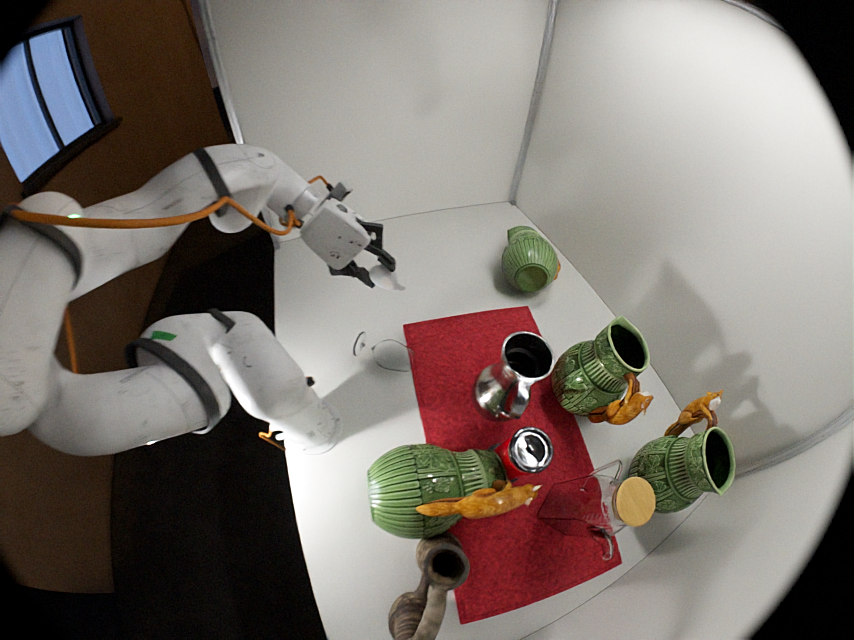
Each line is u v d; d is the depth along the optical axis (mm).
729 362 423
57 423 151
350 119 727
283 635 733
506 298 809
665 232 539
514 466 398
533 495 338
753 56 164
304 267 893
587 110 632
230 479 1155
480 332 733
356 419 599
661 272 579
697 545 283
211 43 434
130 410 197
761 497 237
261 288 1929
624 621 226
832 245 153
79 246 142
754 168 280
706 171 388
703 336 488
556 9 537
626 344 494
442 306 791
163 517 984
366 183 911
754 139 256
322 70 596
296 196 411
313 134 728
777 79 142
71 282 138
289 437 528
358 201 956
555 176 858
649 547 383
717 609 116
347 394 635
